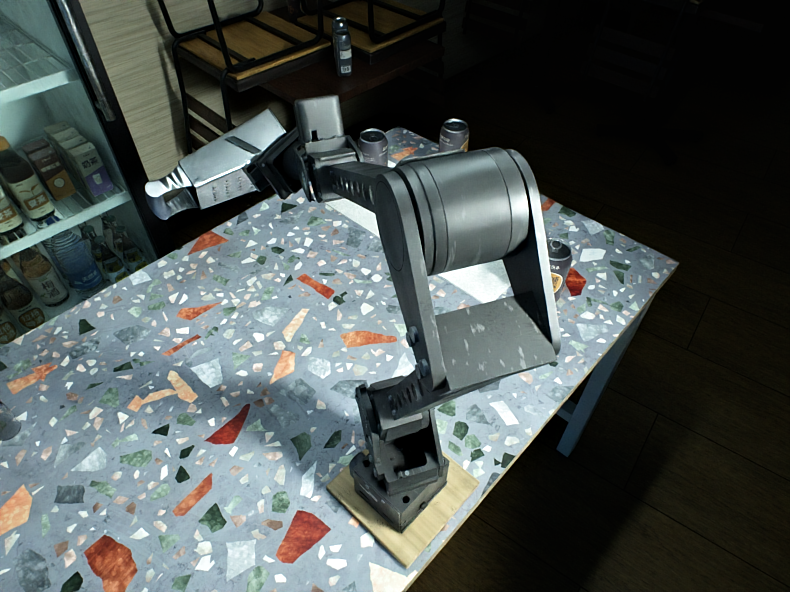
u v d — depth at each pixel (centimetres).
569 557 147.5
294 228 115.8
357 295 102.7
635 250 111.2
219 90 217.6
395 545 71.0
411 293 30.8
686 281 218.0
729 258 227.0
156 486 77.6
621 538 150.8
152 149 210.6
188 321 98.4
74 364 92.0
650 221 243.2
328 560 70.9
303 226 116.3
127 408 86.2
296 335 96.2
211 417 85.1
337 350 94.0
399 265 32.0
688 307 208.6
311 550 71.8
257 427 84.0
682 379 186.3
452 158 31.2
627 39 229.6
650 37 377.5
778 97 319.9
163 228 158.2
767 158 276.9
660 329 201.2
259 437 82.8
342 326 97.6
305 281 105.2
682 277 219.5
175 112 209.3
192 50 178.2
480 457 80.6
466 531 152.1
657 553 148.2
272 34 186.7
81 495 76.8
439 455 67.3
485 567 145.8
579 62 351.1
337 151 66.1
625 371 188.6
